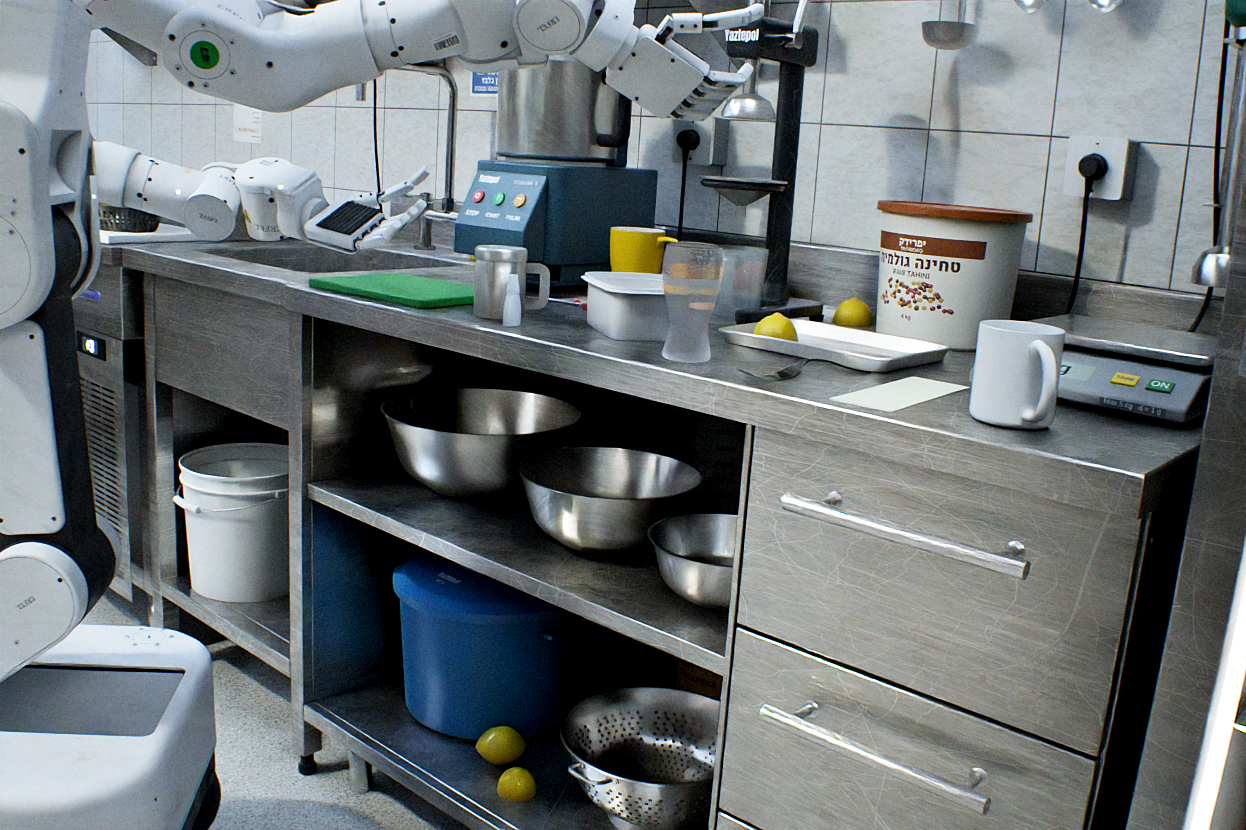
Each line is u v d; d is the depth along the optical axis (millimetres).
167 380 2223
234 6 1166
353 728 1887
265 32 1148
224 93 1169
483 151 2484
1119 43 1576
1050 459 1008
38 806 1274
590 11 1186
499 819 1657
